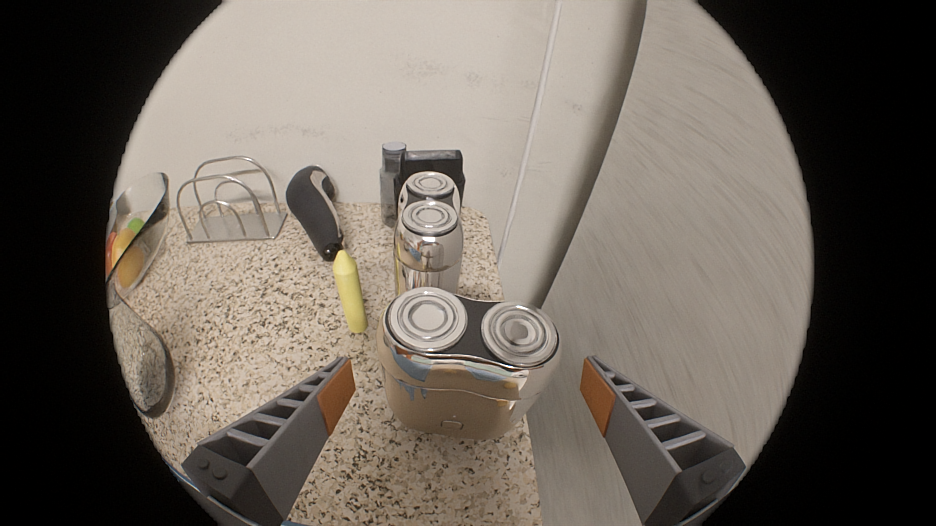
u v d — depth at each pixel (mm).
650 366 227
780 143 90
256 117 312
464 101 332
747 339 130
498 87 321
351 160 373
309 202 314
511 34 276
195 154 325
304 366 229
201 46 211
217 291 267
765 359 111
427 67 300
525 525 160
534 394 134
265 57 260
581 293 364
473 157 384
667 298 215
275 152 350
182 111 271
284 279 292
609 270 305
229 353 222
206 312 246
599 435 288
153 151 294
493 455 198
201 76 247
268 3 208
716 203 163
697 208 182
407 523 156
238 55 247
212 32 203
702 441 55
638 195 255
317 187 332
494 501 173
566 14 256
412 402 150
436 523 158
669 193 213
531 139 273
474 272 330
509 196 429
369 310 280
